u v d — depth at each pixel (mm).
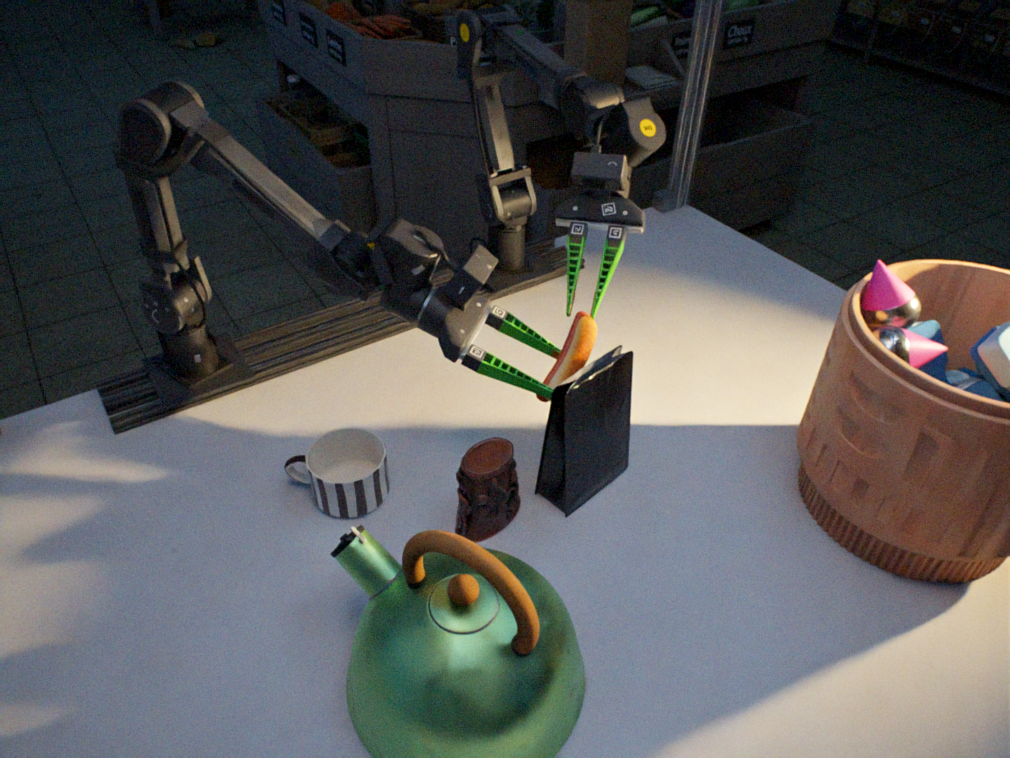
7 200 3273
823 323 1345
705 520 997
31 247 2969
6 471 1053
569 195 2392
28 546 955
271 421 1136
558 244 1552
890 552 918
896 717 795
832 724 789
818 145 3814
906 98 4349
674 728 784
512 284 1384
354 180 2493
